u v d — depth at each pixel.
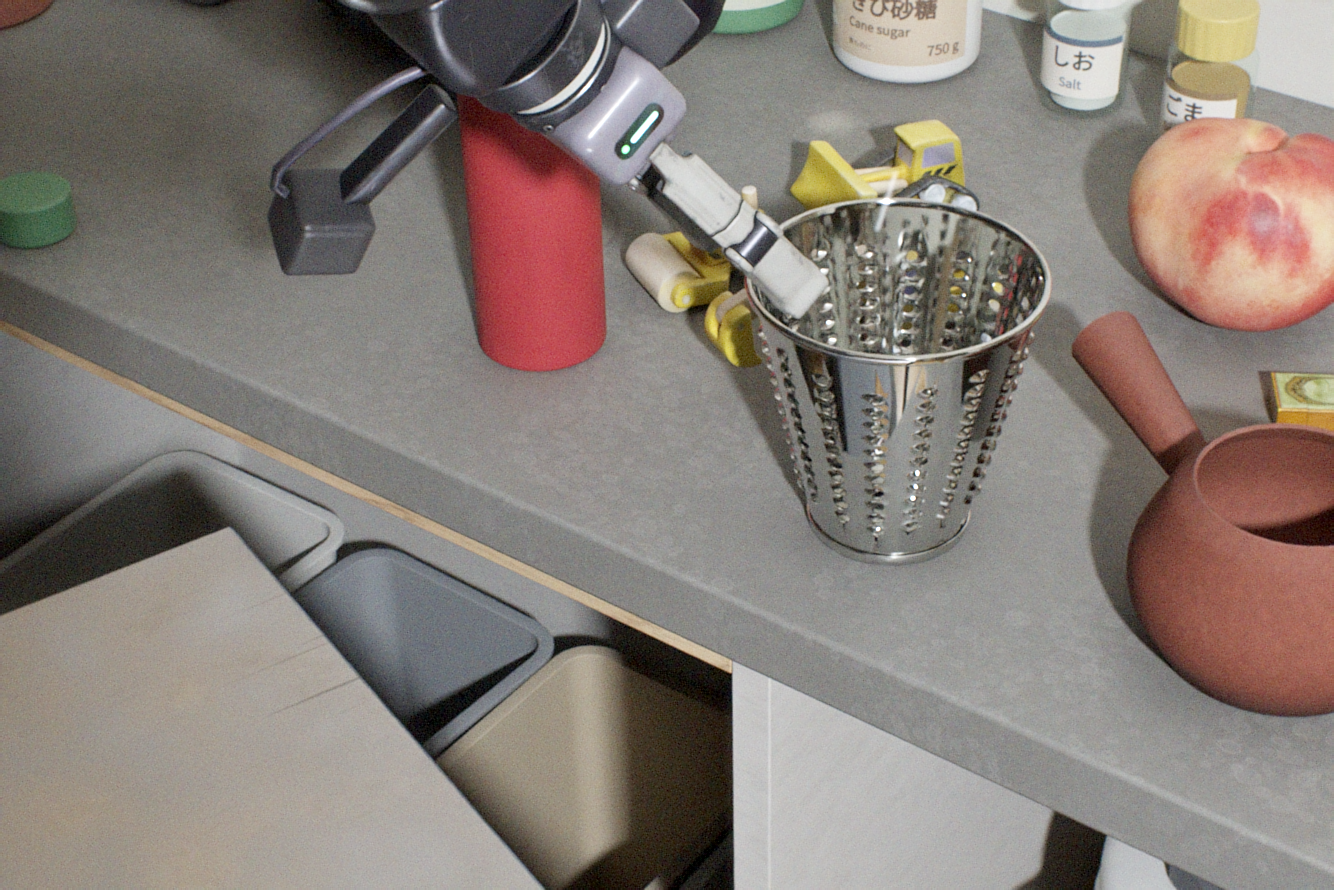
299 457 0.988
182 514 1.787
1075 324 1.005
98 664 0.881
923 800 1.095
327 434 0.968
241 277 1.049
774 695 0.933
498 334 0.979
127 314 1.026
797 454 0.871
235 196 1.105
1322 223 0.946
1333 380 0.947
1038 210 1.081
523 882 0.789
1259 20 1.159
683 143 1.137
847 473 0.850
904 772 1.065
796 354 0.822
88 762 0.839
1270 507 0.865
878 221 0.886
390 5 0.630
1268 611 0.776
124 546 1.752
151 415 1.763
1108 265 1.042
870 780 1.038
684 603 0.883
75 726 0.854
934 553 0.880
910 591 0.867
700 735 1.552
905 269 0.893
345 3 0.625
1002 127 1.143
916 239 0.887
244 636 0.892
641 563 0.887
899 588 0.868
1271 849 0.764
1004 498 0.910
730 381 0.977
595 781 1.634
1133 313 1.011
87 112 1.174
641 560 0.887
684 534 0.896
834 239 0.885
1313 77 1.156
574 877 1.665
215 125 1.161
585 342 0.984
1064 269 1.040
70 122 1.166
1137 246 0.991
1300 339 0.993
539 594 1.707
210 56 1.220
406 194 1.104
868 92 1.174
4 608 1.671
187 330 1.015
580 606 1.685
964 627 0.850
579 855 1.661
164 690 0.868
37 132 1.159
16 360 1.637
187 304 1.032
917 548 0.875
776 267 0.755
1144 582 0.808
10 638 0.894
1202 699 0.818
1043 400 0.961
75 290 1.043
